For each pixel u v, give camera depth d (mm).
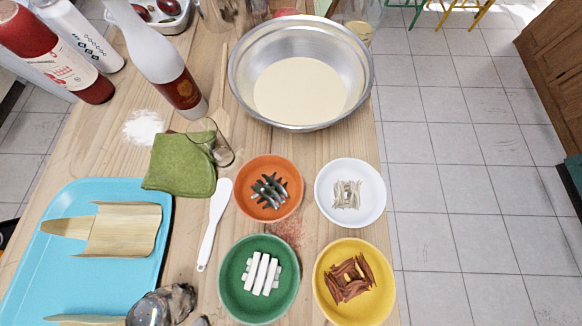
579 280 1221
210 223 437
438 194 1394
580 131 1411
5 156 1471
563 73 1506
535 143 1533
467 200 1381
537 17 1682
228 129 523
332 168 448
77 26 472
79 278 405
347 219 429
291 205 433
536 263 1251
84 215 447
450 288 1201
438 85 1717
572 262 1254
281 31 524
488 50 1856
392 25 1963
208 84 577
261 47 527
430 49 1858
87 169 487
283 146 511
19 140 1516
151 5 680
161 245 413
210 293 400
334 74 554
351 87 516
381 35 1917
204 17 605
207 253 414
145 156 500
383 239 436
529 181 1430
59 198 446
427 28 1951
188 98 465
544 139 1545
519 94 1688
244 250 404
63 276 406
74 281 403
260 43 519
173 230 440
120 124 530
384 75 1751
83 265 413
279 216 416
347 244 400
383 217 452
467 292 1194
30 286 400
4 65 1251
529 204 1375
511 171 1455
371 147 512
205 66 599
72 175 482
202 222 446
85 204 455
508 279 1219
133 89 569
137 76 585
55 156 498
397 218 1337
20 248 427
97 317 358
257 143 514
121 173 484
